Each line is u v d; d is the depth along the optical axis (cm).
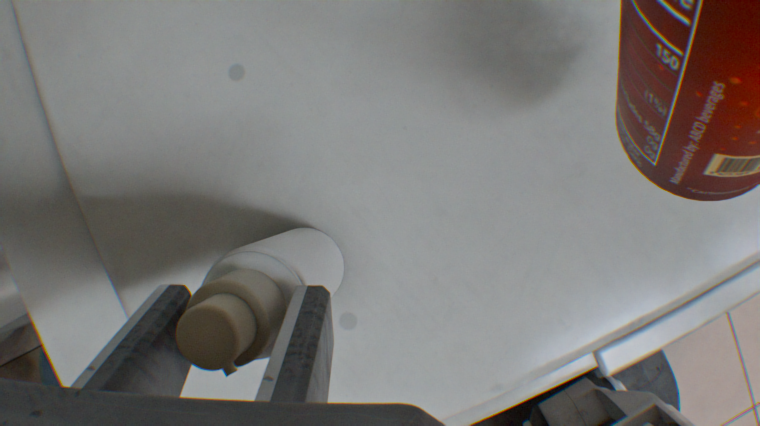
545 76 21.6
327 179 22.5
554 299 22.1
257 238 22.8
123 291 23.3
